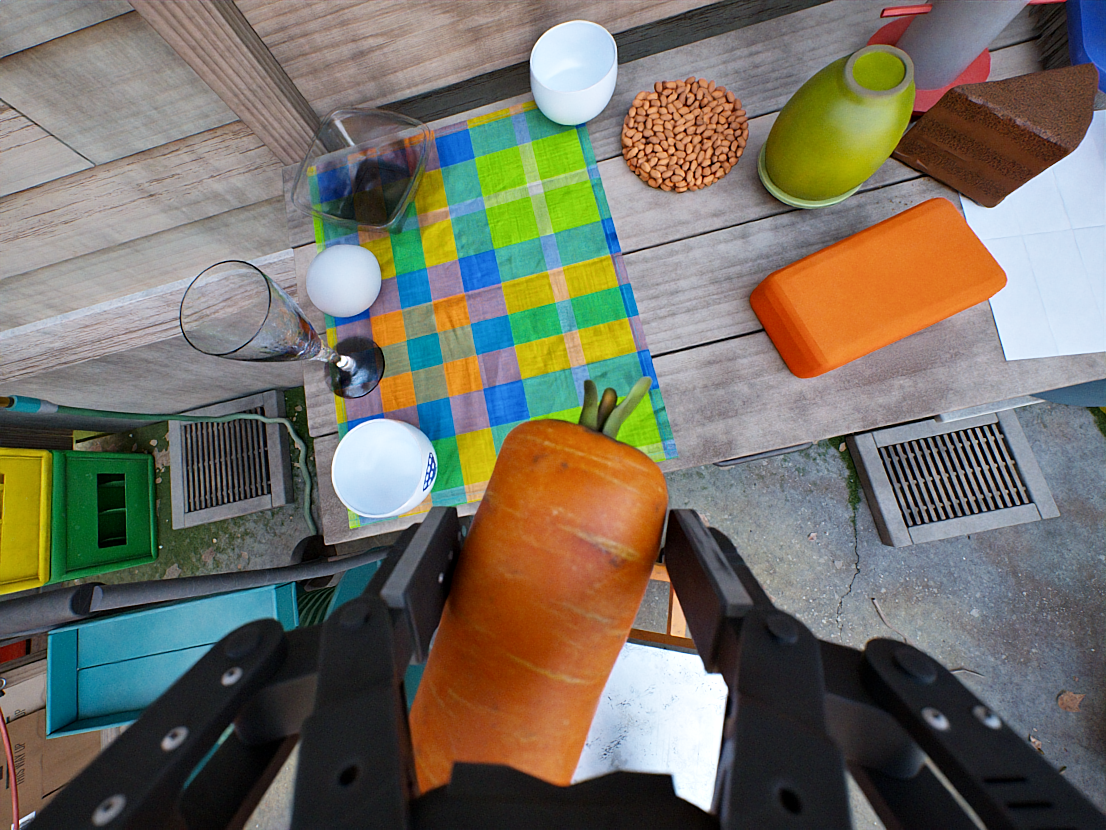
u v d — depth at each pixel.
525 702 0.085
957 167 0.329
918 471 1.025
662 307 0.362
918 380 0.326
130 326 0.802
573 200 0.389
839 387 0.333
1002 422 1.019
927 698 0.055
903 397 0.325
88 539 1.125
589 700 0.092
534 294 0.378
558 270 0.379
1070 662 0.958
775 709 0.054
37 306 0.713
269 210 0.621
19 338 0.762
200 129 0.474
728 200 0.371
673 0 0.393
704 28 0.488
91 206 0.547
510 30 0.388
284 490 1.235
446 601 0.107
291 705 0.067
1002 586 1.000
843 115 0.274
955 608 1.005
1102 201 0.330
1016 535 1.014
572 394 0.358
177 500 1.270
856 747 0.062
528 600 0.089
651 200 0.381
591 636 0.089
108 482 1.220
